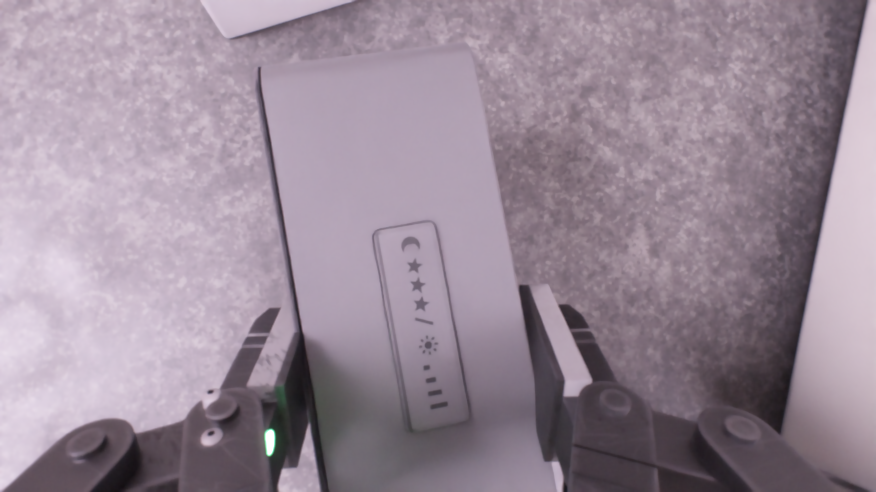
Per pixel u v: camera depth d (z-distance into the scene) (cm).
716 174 20.7
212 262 18.0
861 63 19.9
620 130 20.4
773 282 20.7
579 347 10.4
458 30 19.8
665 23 21.0
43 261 17.3
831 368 17.5
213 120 18.4
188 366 17.7
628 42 20.7
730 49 21.2
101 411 17.2
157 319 17.7
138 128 18.1
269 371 9.1
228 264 18.1
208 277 18.0
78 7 18.1
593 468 7.2
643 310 19.9
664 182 20.4
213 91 18.5
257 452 7.4
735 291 20.5
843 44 21.9
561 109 20.1
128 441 7.6
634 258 20.0
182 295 17.8
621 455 7.4
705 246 20.4
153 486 7.5
